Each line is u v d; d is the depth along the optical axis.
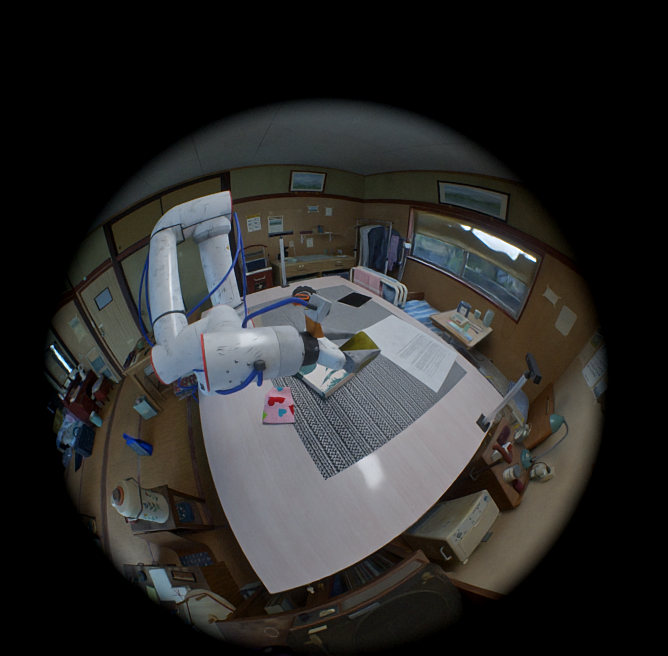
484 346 1.505
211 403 0.545
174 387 1.430
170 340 0.218
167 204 0.722
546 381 0.776
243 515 0.325
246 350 0.209
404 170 0.960
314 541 0.296
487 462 0.563
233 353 0.198
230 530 0.809
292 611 0.188
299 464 0.432
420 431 0.488
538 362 0.847
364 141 0.501
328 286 1.205
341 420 0.519
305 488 0.390
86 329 0.773
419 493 0.365
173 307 0.224
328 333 0.363
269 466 0.424
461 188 0.628
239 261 1.942
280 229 1.864
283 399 0.531
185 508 0.695
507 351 1.217
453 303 1.694
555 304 0.476
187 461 1.113
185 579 0.275
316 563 0.254
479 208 0.661
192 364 0.252
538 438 0.522
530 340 0.890
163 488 0.574
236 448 0.449
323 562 0.256
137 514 0.287
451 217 1.041
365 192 1.737
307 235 2.107
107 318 1.037
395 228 1.816
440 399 0.563
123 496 0.267
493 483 0.513
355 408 0.546
